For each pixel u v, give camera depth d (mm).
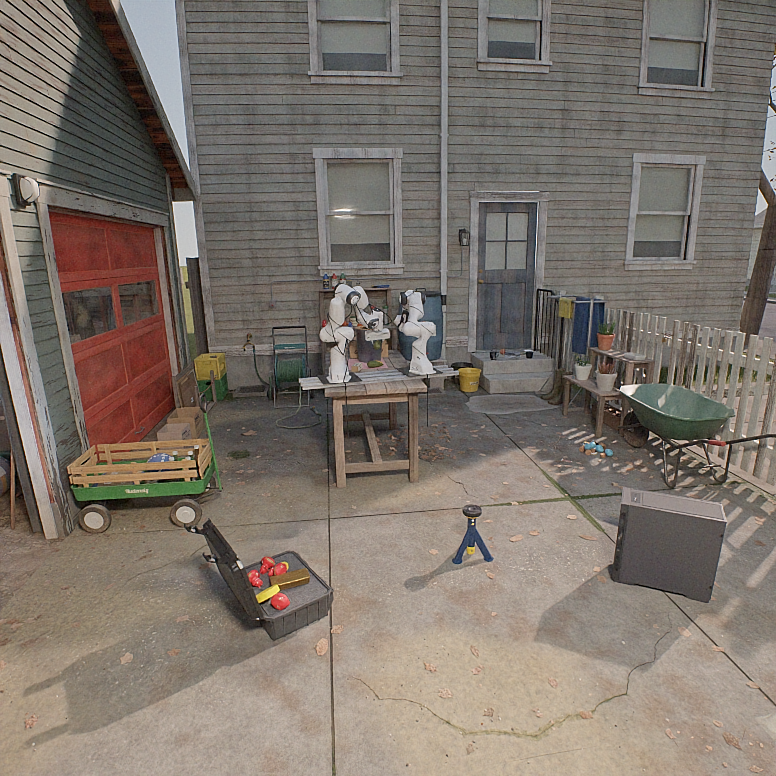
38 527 3191
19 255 2817
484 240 6679
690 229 6942
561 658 2131
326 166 6182
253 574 2439
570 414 5407
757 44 6384
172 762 1692
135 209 4601
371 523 3288
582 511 3369
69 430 3315
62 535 3156
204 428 5204
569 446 4514
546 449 4451
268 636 2302
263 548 3021
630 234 6844
